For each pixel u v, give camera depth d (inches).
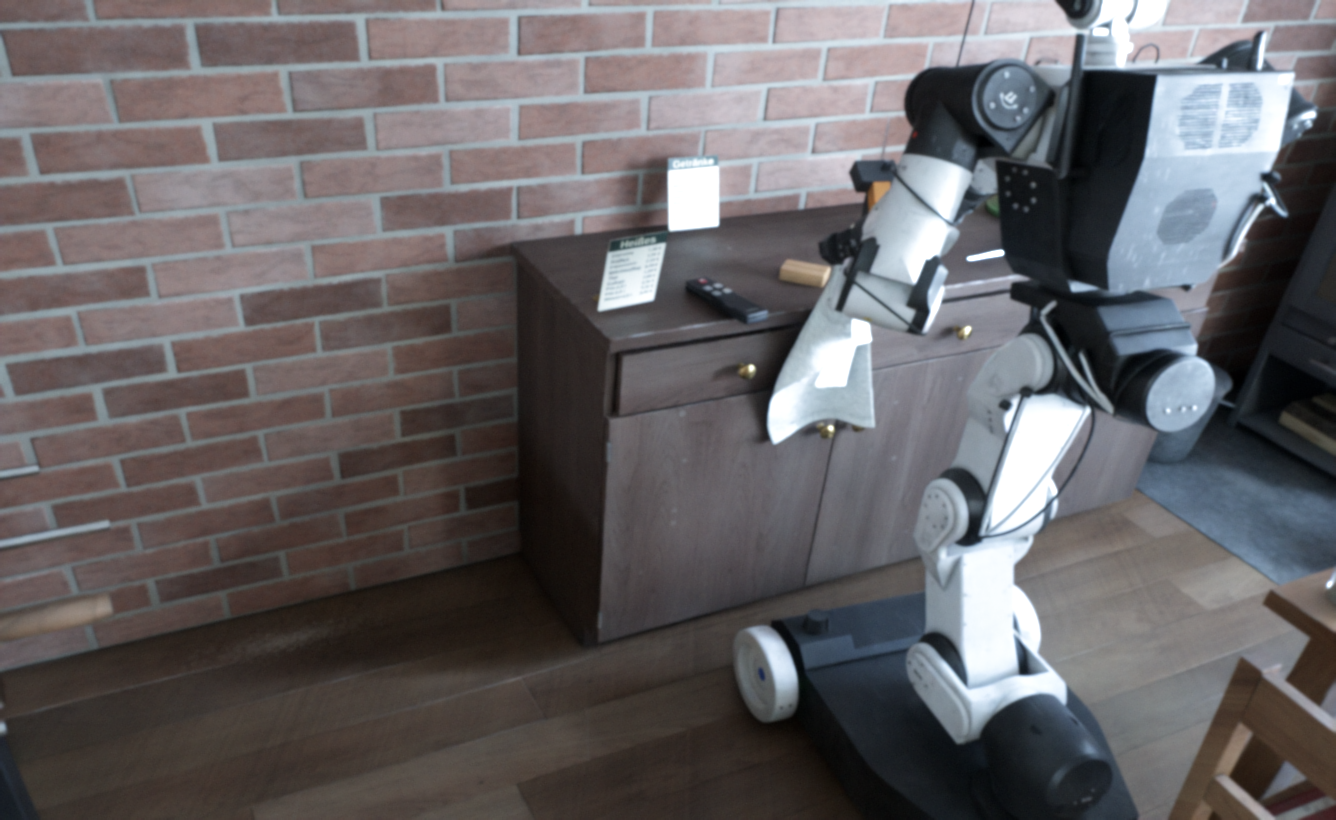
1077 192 56.07
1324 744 45.58
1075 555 109.28
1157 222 54.54
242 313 78.77
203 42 67.66
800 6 83.96
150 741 82.14
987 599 76.07
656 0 78.65
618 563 85.40
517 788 80.75
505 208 82.83
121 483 82.26
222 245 75.31
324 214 77.13
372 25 71.34
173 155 70.65
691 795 81.27
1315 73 113.79
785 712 84.38
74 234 70.78
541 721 86.42
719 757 84.49
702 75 83.61
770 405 81.37
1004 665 77.23
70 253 71.33
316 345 82.69
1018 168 58.28
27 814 71.17
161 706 85.08
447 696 87.91
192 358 78.94
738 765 83.95
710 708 88.71
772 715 84.35
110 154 69.02
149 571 87.52
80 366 75.85
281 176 74.36
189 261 74.90
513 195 82.64
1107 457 106.76
